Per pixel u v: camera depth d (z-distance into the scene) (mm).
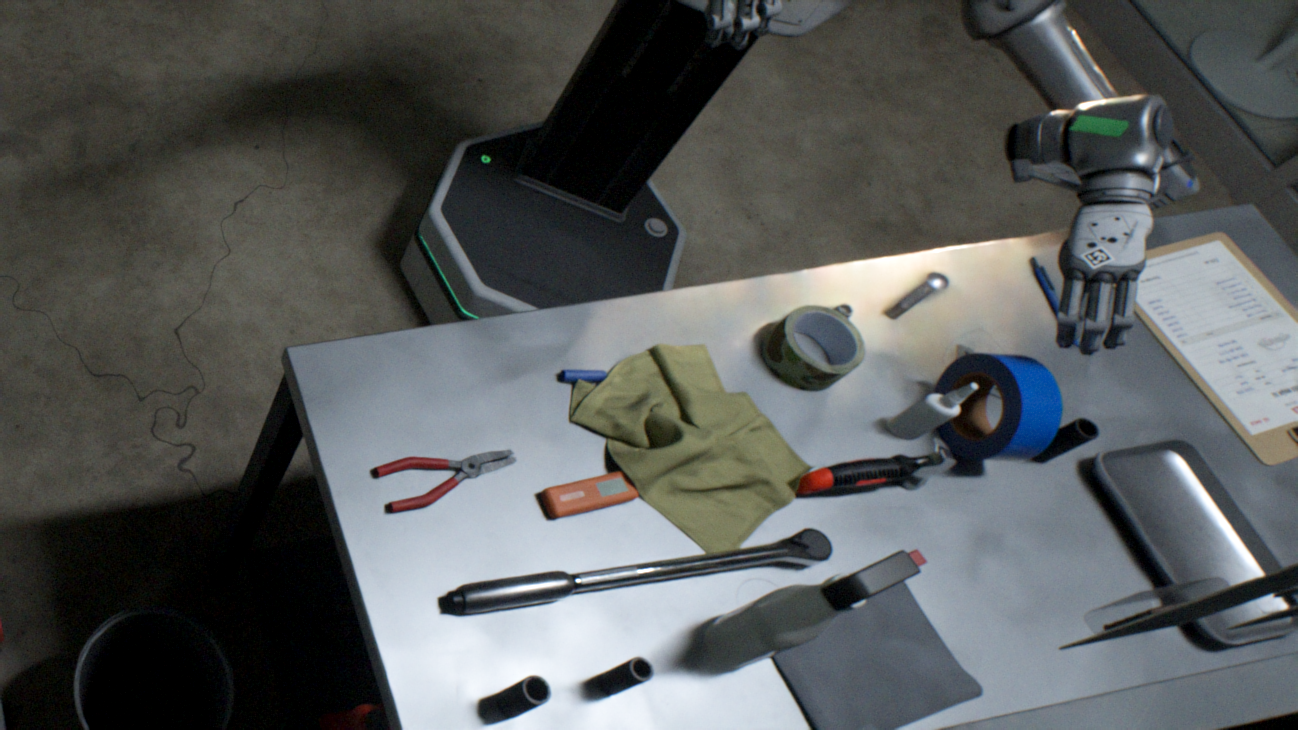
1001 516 1309
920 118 2844
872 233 2652
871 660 1211
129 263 2509
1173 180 1411
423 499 1270
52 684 2041
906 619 1236
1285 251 1528
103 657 1887
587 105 2115
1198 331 1449
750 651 1150
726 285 1456
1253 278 1496
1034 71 1461
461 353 1385
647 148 2130
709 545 1272
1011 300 1465
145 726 2007
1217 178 2790
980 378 1321
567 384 1370
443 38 2906
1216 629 1245
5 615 2100
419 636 1205
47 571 2146
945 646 1222
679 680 1195
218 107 2752
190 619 1762
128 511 2215
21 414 2310
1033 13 1430
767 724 1176
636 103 2060
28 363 2370
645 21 1918
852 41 2971
